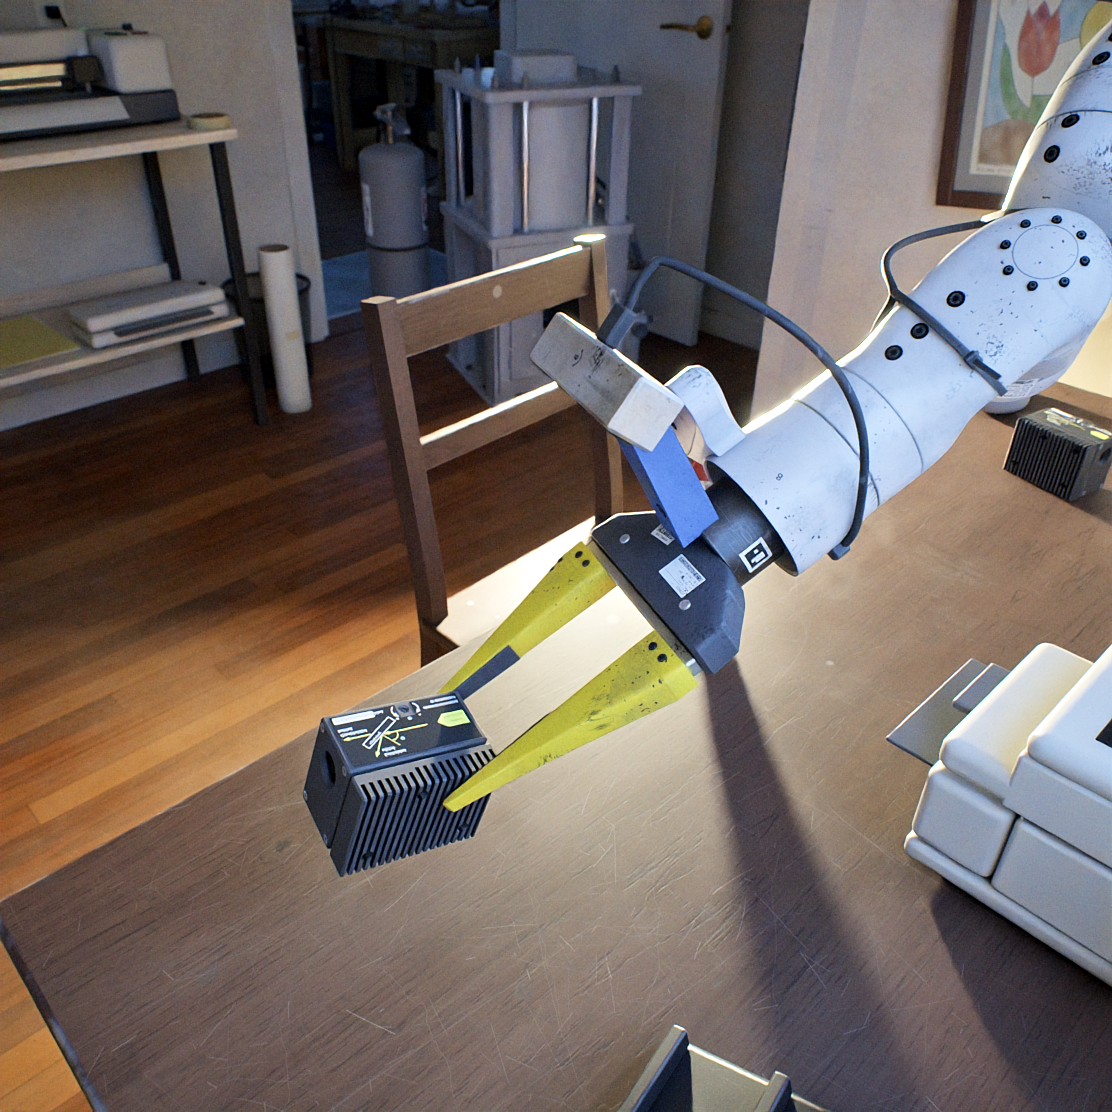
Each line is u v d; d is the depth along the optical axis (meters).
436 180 5.235
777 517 0.449
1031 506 0.920
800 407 0.466
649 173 3.102
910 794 0.615
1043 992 0.503
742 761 0.637
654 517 0.506
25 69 2.161
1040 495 0.938
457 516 2.328
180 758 1.654
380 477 2.483
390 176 2.901
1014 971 0.513
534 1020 0.486
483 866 0.565
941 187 1.756
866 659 0.727
